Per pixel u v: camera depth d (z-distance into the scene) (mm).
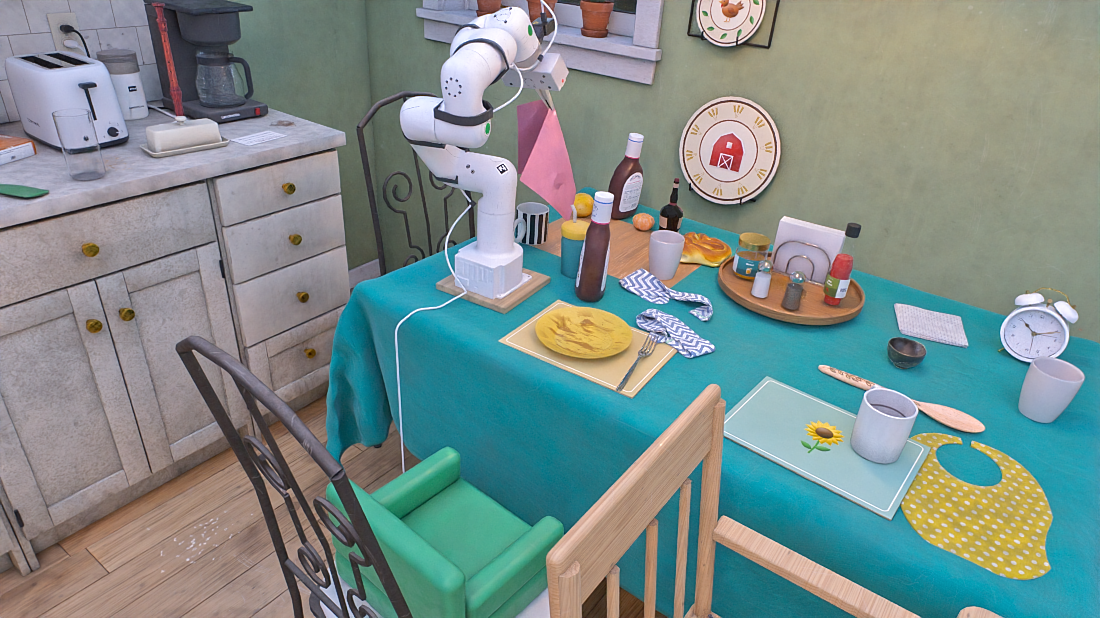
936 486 1092
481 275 1480
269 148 1815
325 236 2073
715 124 1977
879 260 1870
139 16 2026
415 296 1513
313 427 2248
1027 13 1496
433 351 1416
